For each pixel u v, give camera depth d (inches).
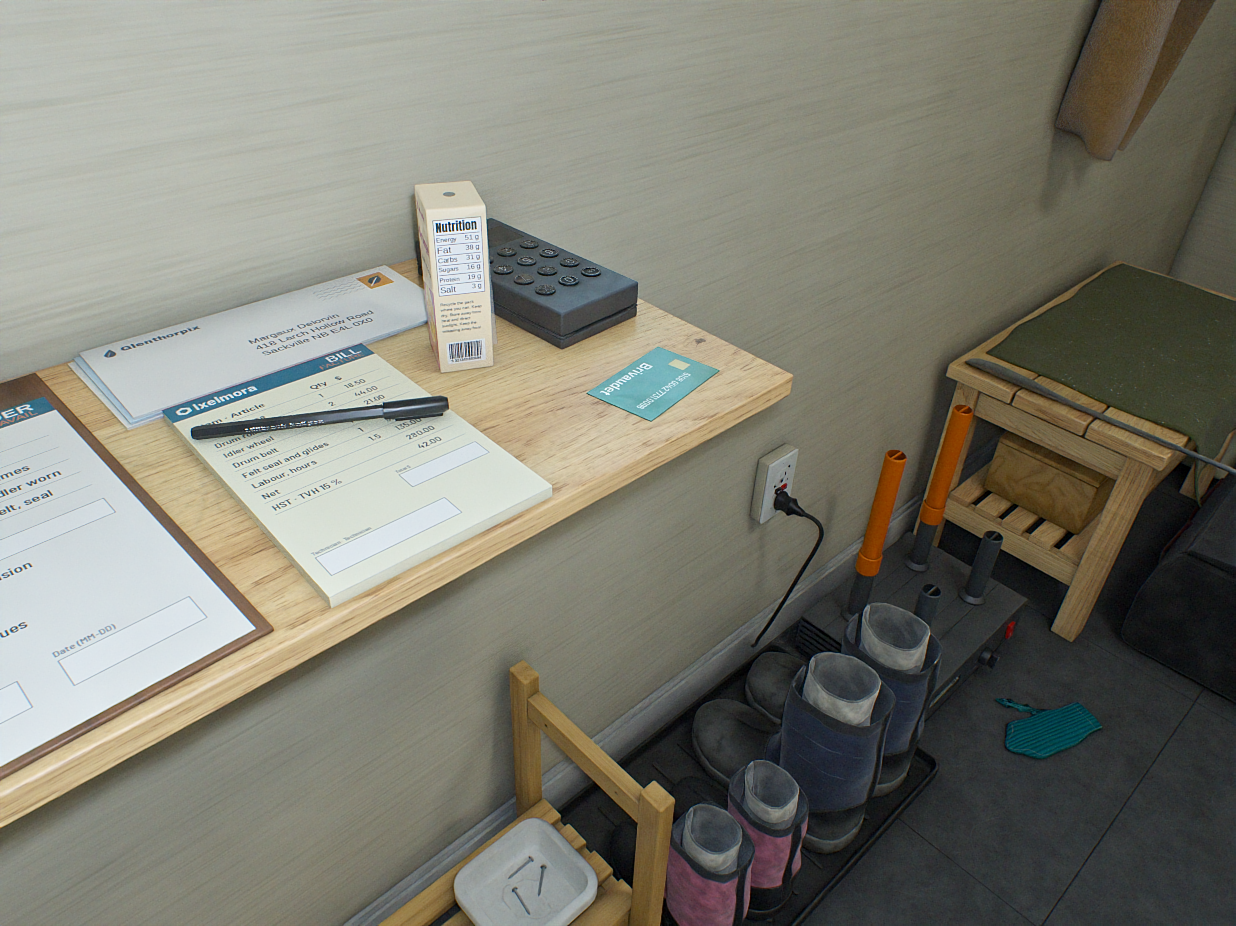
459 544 19.47
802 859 54.23
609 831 55.22
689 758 59.66
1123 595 74.03
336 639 17.89
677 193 39.34
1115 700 65.15
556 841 46.97
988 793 58.56
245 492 20.14
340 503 19.95
